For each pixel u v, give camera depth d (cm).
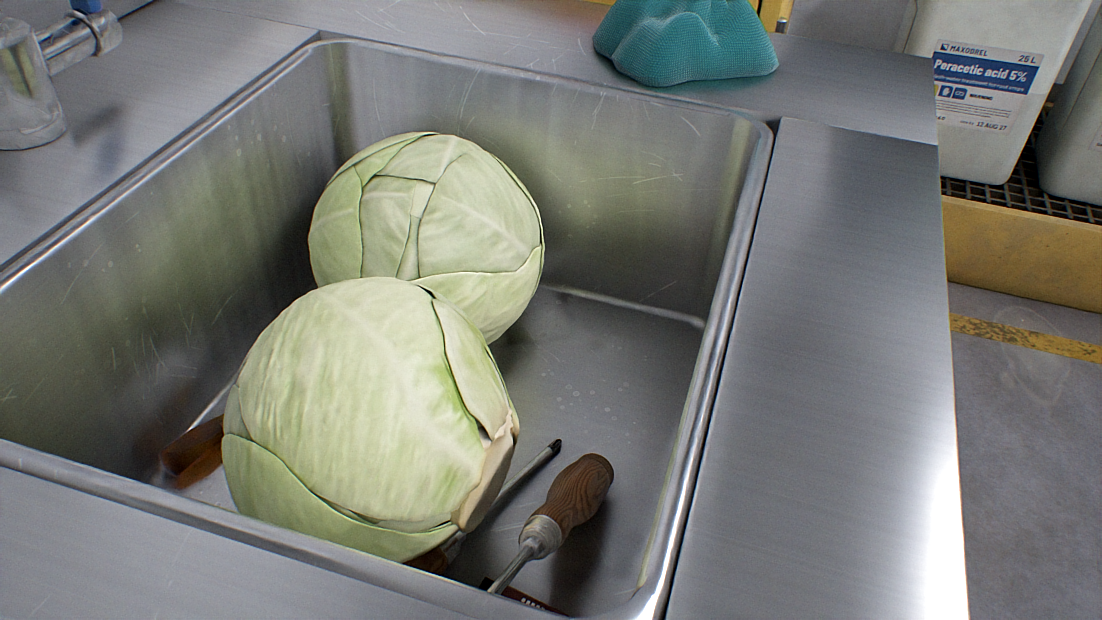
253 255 59.8
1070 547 140.0
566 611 48.5
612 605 48.9
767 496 33.0
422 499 41.7
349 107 65.6
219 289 56.8
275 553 30.4
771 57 60.9
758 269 43.9
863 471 34.1
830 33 227.7
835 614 29.3
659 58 58.3
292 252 64.8
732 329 40.4
